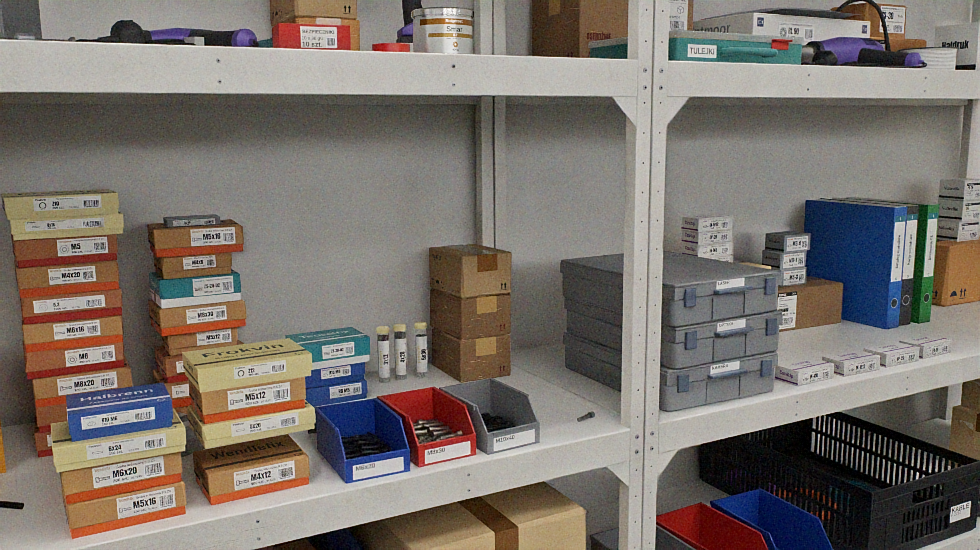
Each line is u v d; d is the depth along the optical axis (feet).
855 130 8.468
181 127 5.523
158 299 5.016
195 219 5.035
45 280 4.588
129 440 3.828
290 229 5.955
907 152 8.881
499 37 6.311
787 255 7.448
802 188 8.240
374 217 6.233
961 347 6.825
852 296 7.698
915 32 8.670
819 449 8.380
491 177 6.450
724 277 5.423
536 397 5.686
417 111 6.269
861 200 7.957
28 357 4.616
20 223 4.502
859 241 7.582
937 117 9.024
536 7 6.425
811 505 7.453
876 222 7.415
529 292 6.954
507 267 6.044
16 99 4.972
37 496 4.235
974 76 6.106
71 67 3.433
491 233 6.520
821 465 8.314
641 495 5.200
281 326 6.026
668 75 4.835
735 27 6.409
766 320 5.622
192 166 5.590
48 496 4.234
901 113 8.749
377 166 6.187
